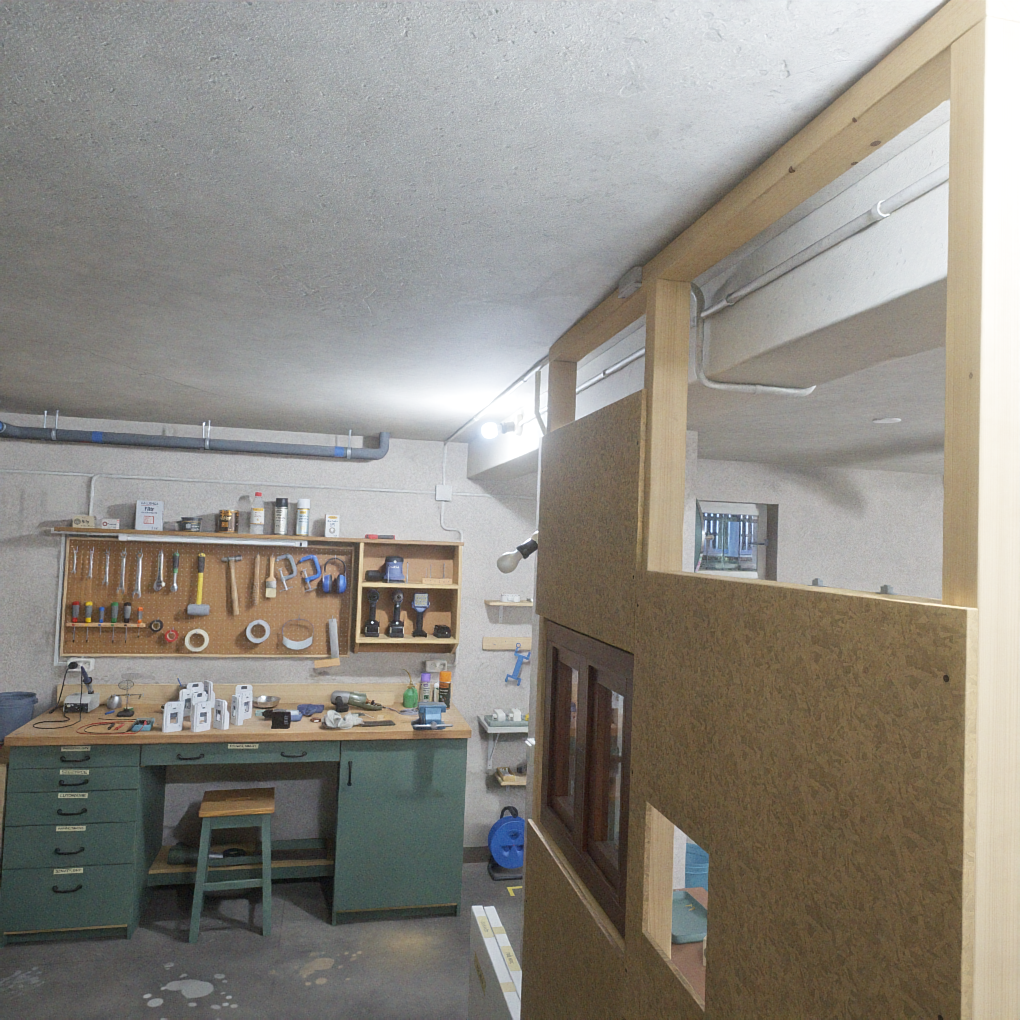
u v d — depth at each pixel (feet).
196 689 12.840
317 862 12.661
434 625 14.175
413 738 11.960
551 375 6.945
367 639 13.187
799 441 12.513
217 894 12.626
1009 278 2.300
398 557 13.487
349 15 2.660
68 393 10.630
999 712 2.245
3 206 4.391
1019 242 2.312
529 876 6.729
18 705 12.010
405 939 11.445
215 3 2.626
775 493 15.823
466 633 14.340
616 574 5.008
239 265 5.218
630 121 3.257
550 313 6.037
